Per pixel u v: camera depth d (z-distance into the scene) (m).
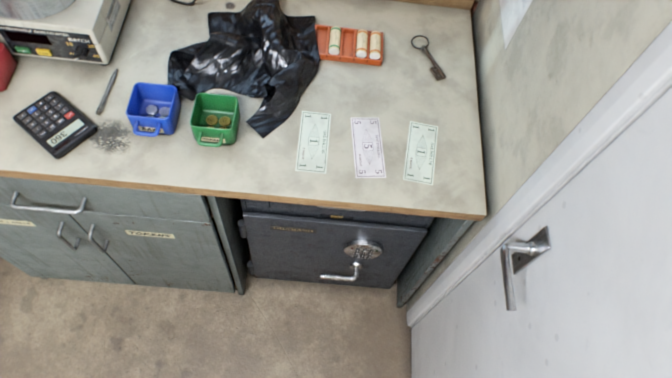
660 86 0.602
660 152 0.596
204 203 1.106
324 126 1.120
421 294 1.660
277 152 1.080
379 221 1.357
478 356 1.130
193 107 1.037
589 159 0.747
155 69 1.147
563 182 0.817
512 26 1.069
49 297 1.770
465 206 1.065
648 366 0.582
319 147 1.095
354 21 1.272
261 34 1.183
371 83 1.188
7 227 1.301
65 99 1.089
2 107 1.066
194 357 1.726
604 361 0.666
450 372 1.322
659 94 0.606
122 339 1.731
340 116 1.138
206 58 1.126
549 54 0.881
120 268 1.571
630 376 0.611
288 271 1.747
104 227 1.261
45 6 1.008
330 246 1.504
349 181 1.065
